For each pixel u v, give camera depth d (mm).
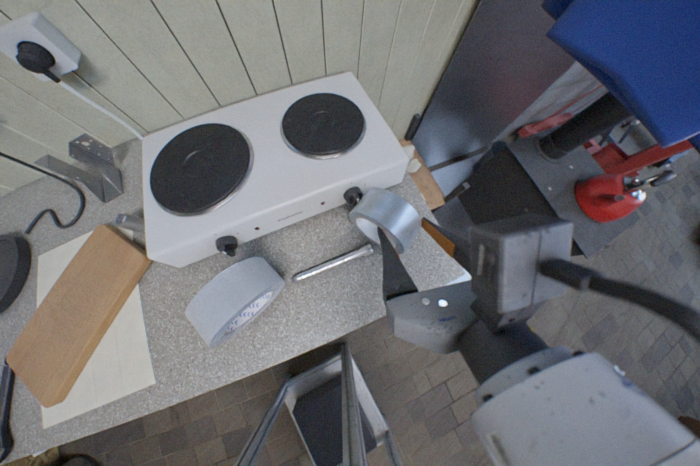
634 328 1087
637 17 247
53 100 282
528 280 82
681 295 1159
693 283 1190
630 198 535
